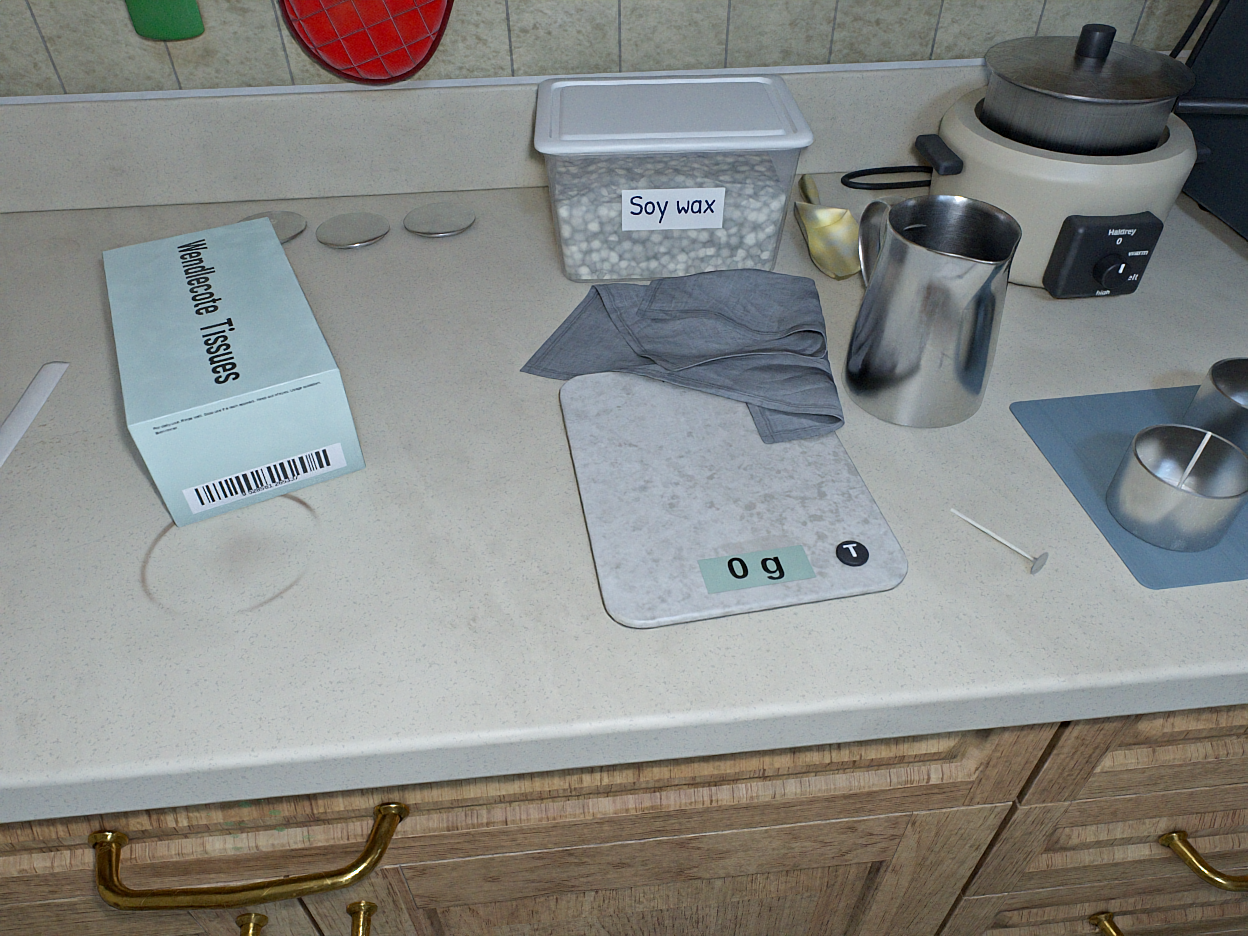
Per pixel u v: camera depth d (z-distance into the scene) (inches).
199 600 19.03
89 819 19.45
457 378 25.05
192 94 31.15
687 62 32.24
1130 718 20.79
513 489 21.59
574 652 17.95
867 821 23.00
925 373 22.13
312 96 31.32
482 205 33.34
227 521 20.82
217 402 19.15
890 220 22.13
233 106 31.25
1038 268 27.50
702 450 21.57
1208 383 21.86
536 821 21.24
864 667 17.64
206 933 23.56
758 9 31.27
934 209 22.72
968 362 22.01
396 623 18.53
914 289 21.15
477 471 22.09
